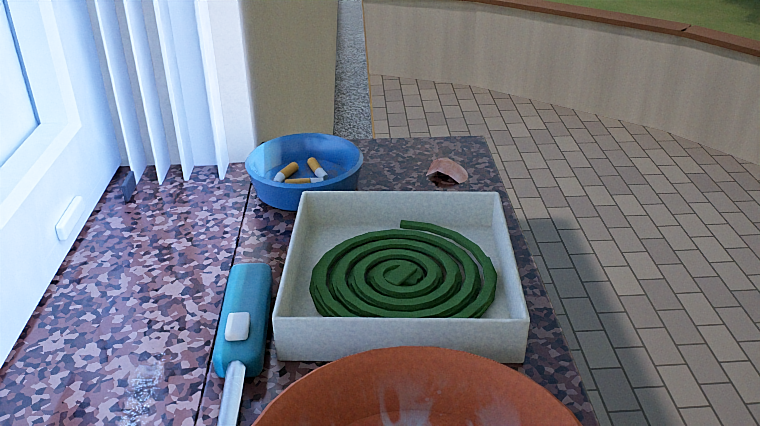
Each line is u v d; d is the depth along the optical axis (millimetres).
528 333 385
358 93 2954
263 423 288
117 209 507
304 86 1162
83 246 466
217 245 465
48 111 469
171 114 545
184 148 534
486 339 356
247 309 377
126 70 521
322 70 1859
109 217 498
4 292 368
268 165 540
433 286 406
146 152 562
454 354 322
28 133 463
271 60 702
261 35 630
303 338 360
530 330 387
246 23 541
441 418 324
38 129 465
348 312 382
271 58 702
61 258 443
